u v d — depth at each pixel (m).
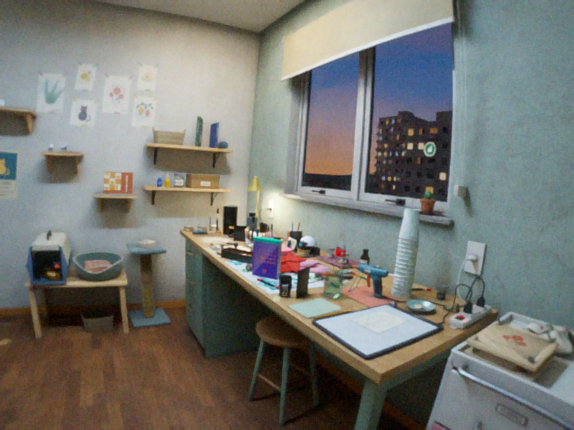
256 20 2.407
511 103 0.978
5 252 1.809
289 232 1.981
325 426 1.350
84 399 1.252
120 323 2.160
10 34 1.661
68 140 1.999
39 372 1.358
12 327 1.717
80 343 1.751
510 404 0.503
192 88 2.468
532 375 0.521
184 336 2.141
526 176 0.949
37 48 1.755
